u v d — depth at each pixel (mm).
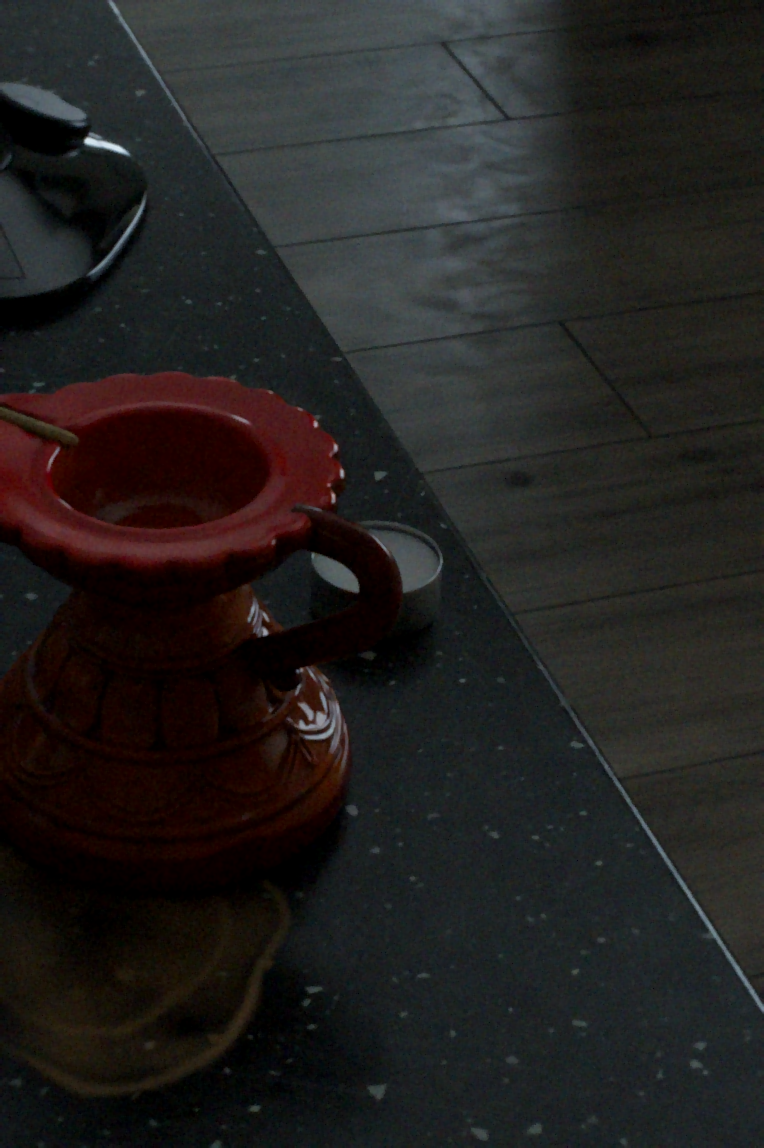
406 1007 627
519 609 2335
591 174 3069
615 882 667
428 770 702
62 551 607
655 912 658
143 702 644
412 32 3398
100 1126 592
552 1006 629
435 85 3263
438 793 694
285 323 901
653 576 2385
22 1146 587
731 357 2722
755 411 2633
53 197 936
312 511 622
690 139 3156
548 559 2402
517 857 674
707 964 643
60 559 608
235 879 656
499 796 694
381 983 634
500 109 3210
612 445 2570
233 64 3296
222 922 649
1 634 746
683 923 655
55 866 656
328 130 3145
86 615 651
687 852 2068
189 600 620
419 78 3279
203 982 632
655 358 2715
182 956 639
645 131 3171
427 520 802
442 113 3195
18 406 658
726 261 2898
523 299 2811
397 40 3375
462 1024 623
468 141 3132
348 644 633
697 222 2975
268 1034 618
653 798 2122
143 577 602
